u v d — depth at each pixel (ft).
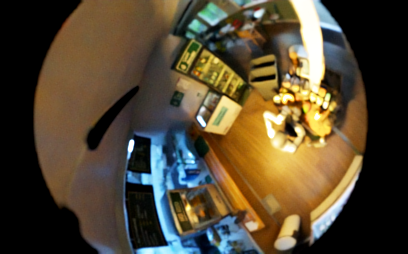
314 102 1.600
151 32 2.418
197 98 8.049
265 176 4.573
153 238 1.379
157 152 14.210
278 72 3.637
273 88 3.897
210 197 3.676
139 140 6.428
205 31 14.728
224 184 4.139
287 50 4.261
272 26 5.079
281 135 1.711
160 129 8.107
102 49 0.657
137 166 4.509
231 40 11.128
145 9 0.896
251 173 5.490
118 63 1.484
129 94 3.191
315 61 0.801
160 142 8.797
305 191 1.913
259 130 6.005
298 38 2.977
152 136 8.110
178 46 5.306
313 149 2.488
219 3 5.777
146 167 4.840
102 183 1.323
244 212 2.448
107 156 2.036
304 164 2.719
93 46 0.424
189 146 7.702
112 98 1.927
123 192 2.646
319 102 1.344
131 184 3.479
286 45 4.241
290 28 3.292
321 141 1.124
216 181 4.635
